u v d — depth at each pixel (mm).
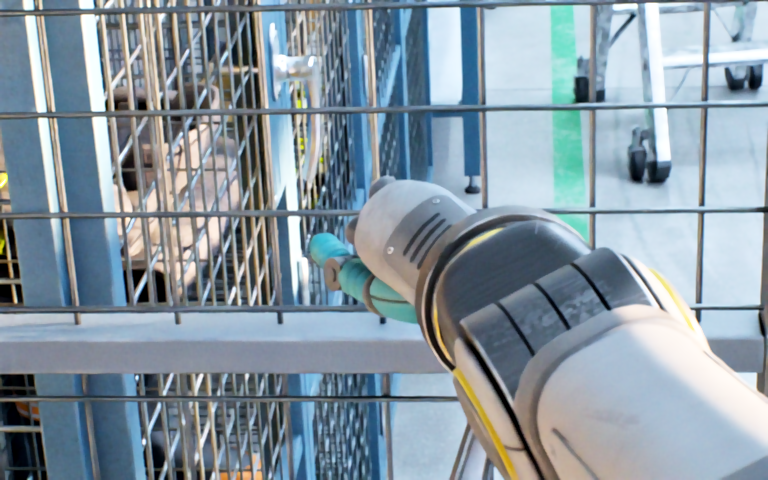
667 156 4194
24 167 1012
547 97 4884
